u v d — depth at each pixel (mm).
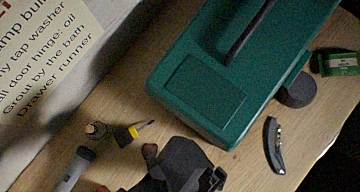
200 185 459
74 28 447
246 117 483
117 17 542
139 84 656
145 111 647
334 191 1421
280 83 492
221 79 491
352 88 647
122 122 644
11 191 625
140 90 654
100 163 631
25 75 422
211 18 510
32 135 566
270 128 629
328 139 631
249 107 485
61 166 631
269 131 629
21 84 428
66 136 641
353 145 1453
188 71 494
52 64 460
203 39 504
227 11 511
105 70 652
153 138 637
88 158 601
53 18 393
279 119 639
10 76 397
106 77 660
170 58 500
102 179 626
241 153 630
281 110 642
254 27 474
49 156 635
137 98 651
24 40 374
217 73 493
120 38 610
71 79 550
